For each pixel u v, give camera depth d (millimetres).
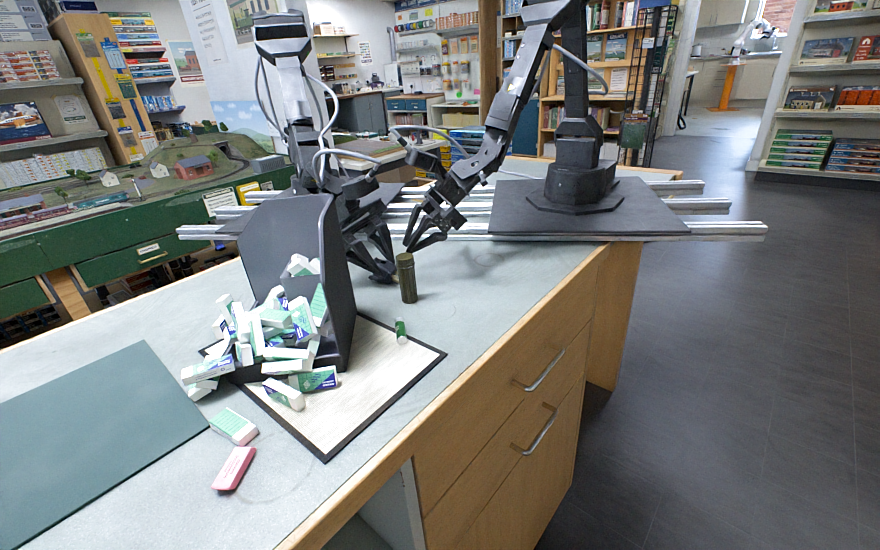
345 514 379
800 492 1229
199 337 622
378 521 599
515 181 1111
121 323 679
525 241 840
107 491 395
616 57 4325
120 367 565
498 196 1006
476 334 572
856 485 1234
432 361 524
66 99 3292
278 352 486
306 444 424
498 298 652
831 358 1711
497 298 652
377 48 7935
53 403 510
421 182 4483
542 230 793
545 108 4748
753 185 3714
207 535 350
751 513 1187
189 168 1994
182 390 512
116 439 449
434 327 595
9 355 621
